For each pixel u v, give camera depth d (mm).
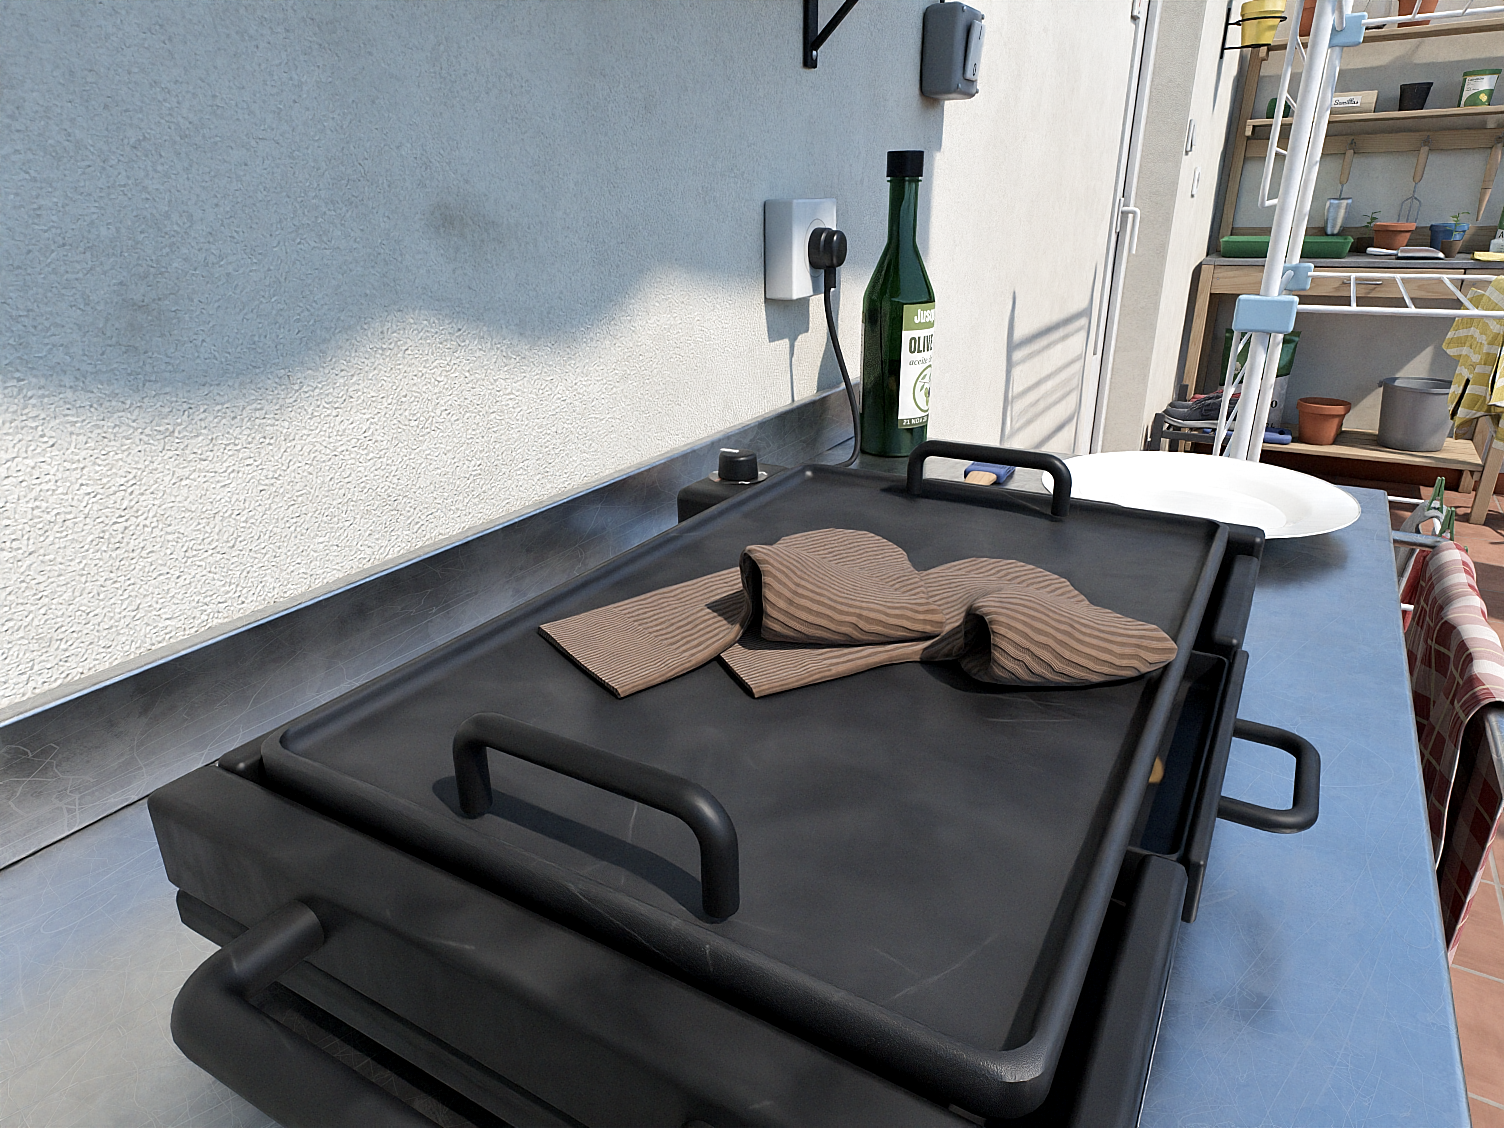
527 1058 237
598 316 658
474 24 527
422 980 251
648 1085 214
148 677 409
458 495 575
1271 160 1244
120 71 384
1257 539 520
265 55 432
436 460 556
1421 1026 300
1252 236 3621
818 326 953
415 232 516
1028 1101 200
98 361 395
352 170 478
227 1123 273
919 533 530
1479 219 3322
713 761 319
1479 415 1377
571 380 646
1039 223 1593
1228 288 3420
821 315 955
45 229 371
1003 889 260
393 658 521
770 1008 225
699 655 379
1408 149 3377
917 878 264
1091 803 296
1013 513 561
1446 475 3650
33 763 377
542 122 583
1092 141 1808
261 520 468
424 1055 264
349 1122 210
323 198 467
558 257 614
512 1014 234
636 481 687
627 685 360
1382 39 3287
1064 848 276
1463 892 562
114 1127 273
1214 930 338
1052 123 1551
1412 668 700
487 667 384
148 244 403
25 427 377
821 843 279
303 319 469
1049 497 561
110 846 388
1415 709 644
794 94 834
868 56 944
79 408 392
